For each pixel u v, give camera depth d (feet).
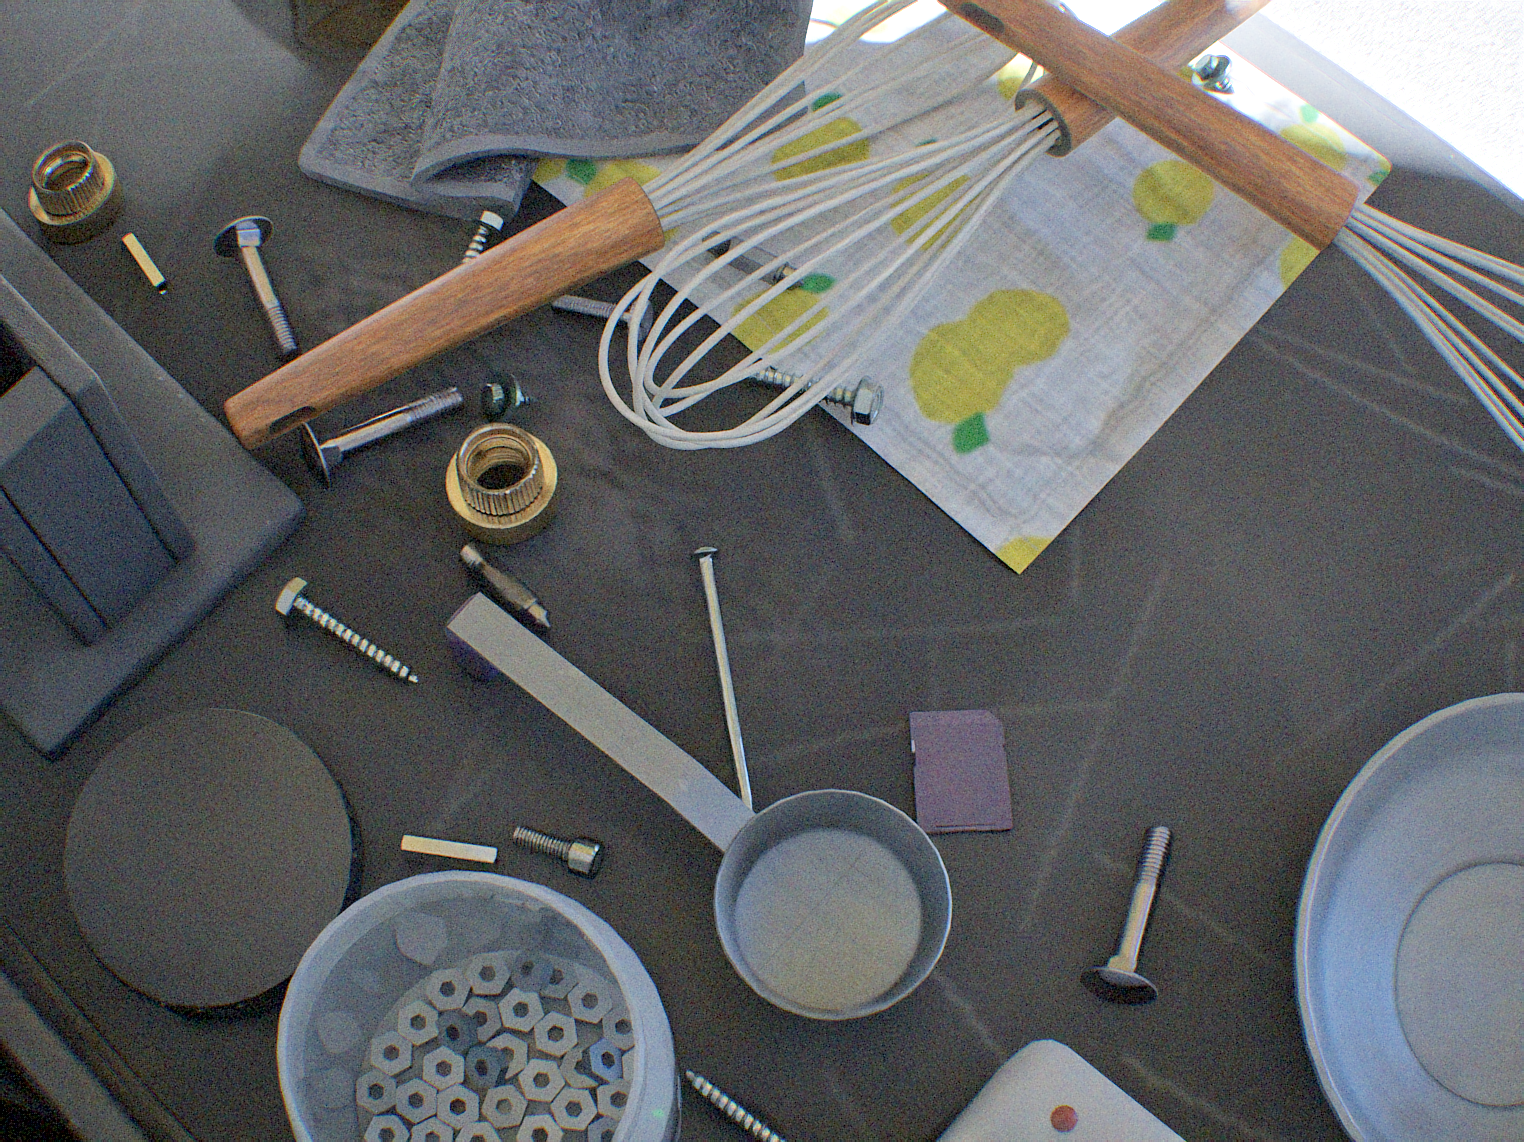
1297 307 1.588
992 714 1.390
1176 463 1.508
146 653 1.364
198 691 1.385
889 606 1.439
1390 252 1.468
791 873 1.331
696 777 1.284
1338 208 1.408
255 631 1.411
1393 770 1.299
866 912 1.319
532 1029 1.258
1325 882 1.271
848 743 1.385
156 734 1.319
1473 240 1.638
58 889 1.304
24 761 1.351
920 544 1.465
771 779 1.370
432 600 1.429
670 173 1.498
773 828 1.312
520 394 1.475
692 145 1.626
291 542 1.448
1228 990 1.301
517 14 1.575
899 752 1.383
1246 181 1.425
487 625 1.331
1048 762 1.382
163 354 1.529
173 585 1.384
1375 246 1.626
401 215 1.602
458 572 1.441
